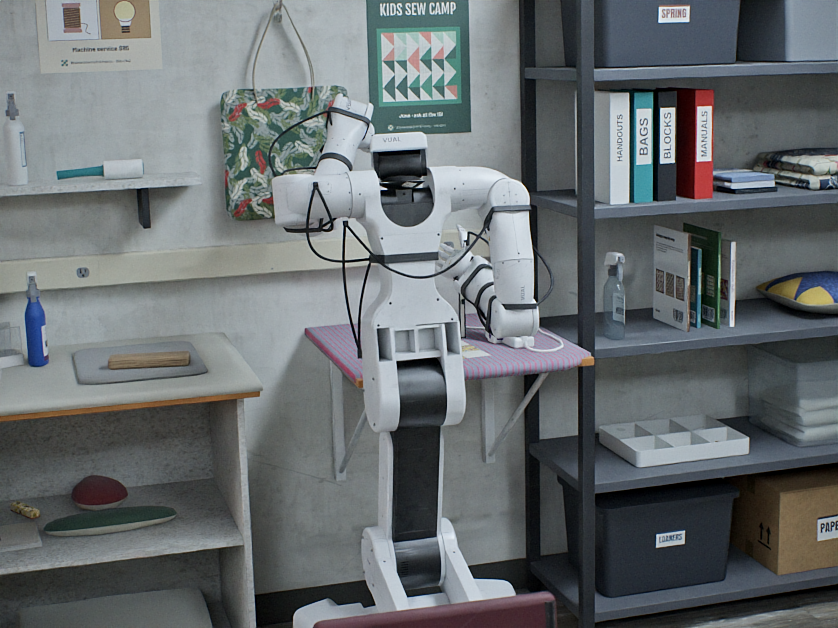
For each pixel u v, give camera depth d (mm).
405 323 3016
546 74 3788
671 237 3921
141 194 3607
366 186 2974
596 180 3776
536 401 4148
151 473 3887
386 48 3860
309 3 3778
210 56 3730
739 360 4364
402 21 3859
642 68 3597
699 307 3910
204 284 3840
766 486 4101
